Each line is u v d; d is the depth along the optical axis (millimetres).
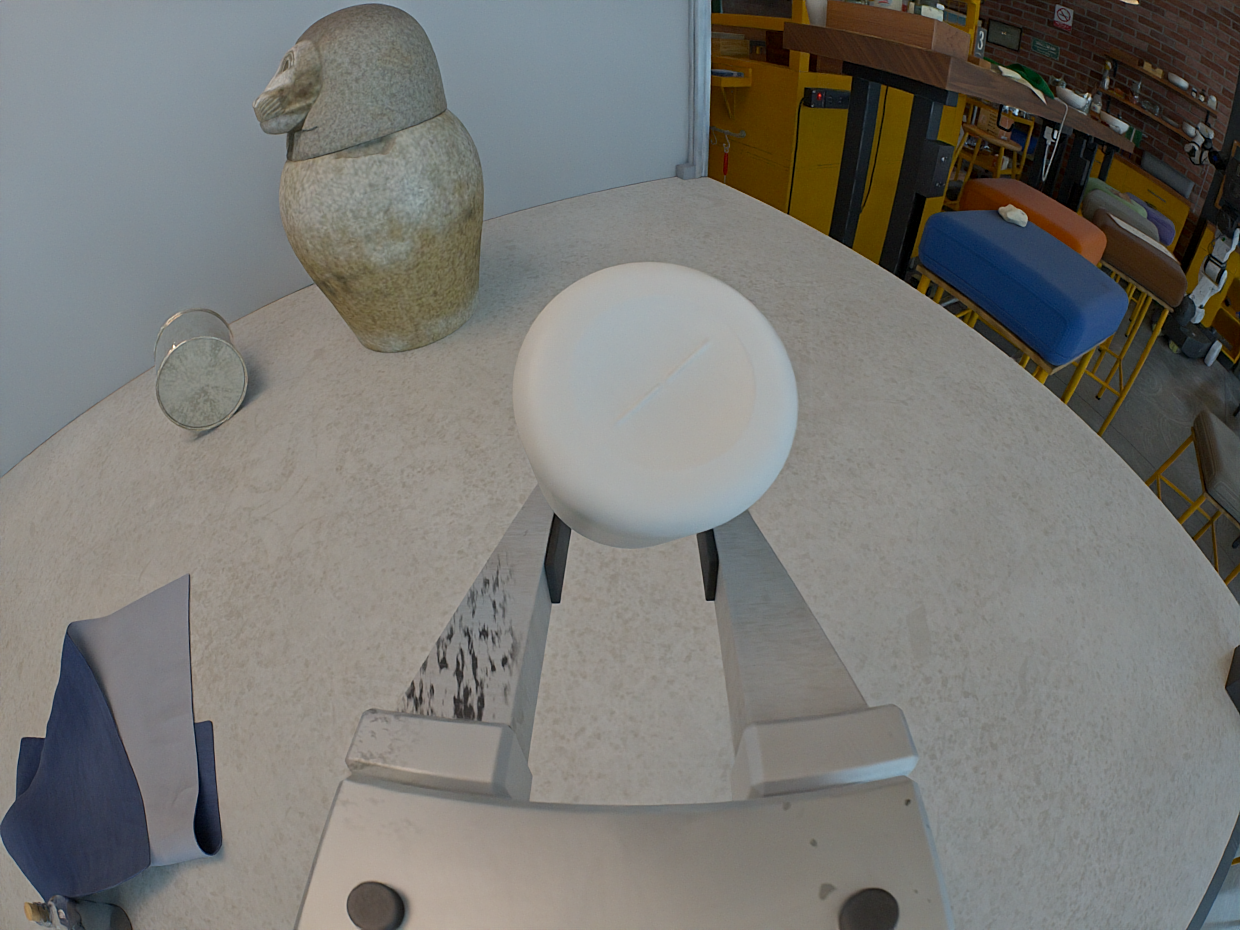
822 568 356
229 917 182
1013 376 493
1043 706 257
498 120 689
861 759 57
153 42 311
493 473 432
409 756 62
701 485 61
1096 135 965
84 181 372
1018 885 177
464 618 89
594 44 655
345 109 340
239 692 300
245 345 619
